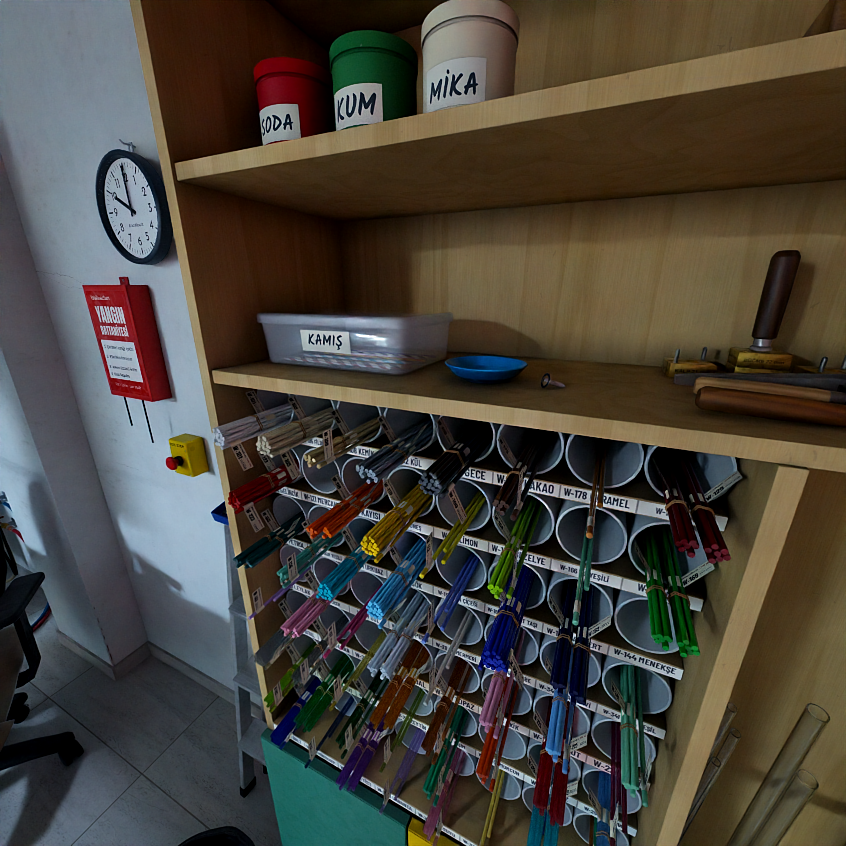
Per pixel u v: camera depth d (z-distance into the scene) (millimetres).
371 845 668
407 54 412
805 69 223
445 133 313
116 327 1042
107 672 1630
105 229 953
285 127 458
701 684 367
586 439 518
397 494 551
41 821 1189
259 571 649
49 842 1144
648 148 341
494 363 502
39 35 924
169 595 1507
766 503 291
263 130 473
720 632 341
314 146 364
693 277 515
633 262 538
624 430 321
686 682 410
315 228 658
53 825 1180
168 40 420
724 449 295
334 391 440
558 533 447
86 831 1167
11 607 1138
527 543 460
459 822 595
